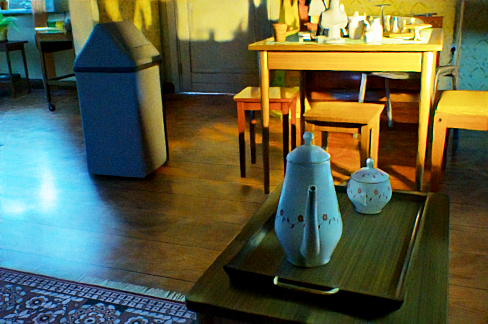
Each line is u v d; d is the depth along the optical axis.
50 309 1.751
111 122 2.882
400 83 4.142
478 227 2.216
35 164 3.294
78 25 4.291
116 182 2.921
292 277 0.844
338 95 4.795
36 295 1.836
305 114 2.343
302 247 0.845
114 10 4.499
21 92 5.818
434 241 0.992
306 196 0.858
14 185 2.940
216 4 4.969
